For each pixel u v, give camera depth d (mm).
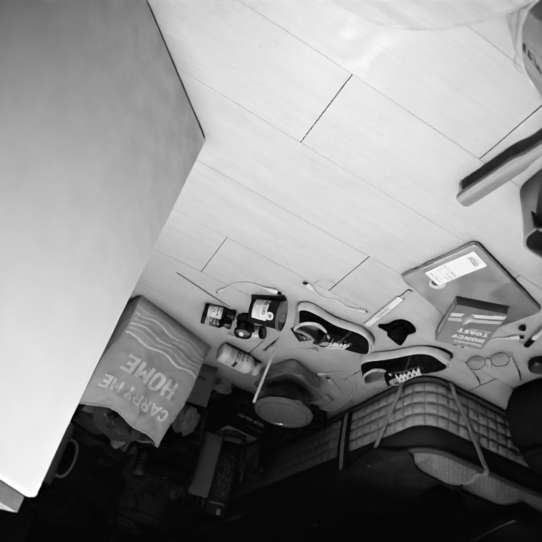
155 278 1533
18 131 611
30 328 620
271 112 1026
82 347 707
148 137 887
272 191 1182
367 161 1069
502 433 1642
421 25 419
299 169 1119
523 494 1593
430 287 1299
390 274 1316
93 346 729
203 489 1776
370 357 1587
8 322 588
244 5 876
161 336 1594
